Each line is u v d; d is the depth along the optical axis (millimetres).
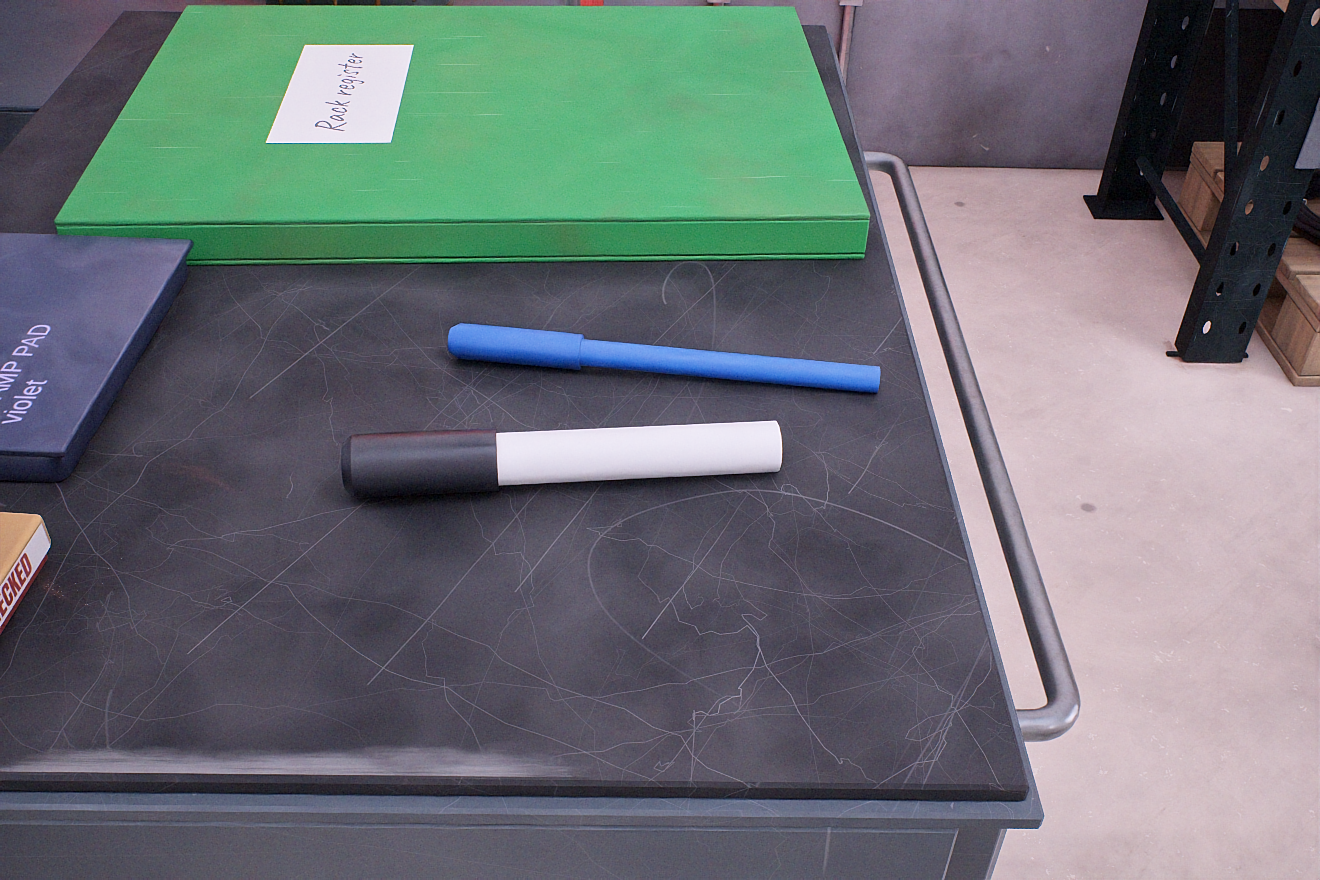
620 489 391
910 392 432
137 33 652
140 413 414
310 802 309
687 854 320
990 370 2151
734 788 310
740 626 348
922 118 2645
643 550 370
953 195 2621
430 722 321
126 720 319
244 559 364
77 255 460
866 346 453
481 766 311
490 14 631
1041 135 2670
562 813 309
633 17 632
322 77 568
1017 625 1704
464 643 341
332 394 424
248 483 389
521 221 479
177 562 362
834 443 410
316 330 452
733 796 312
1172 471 1958
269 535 372
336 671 333
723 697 329
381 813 308
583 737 319
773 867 324
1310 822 1477
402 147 519
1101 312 2296
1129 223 2549
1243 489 1929
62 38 894
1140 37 2384
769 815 310
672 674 335
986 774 313
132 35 650
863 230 490
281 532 373
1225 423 2054
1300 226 2203
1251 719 1591
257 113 540
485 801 310
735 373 429
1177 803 1493
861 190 542
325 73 572
